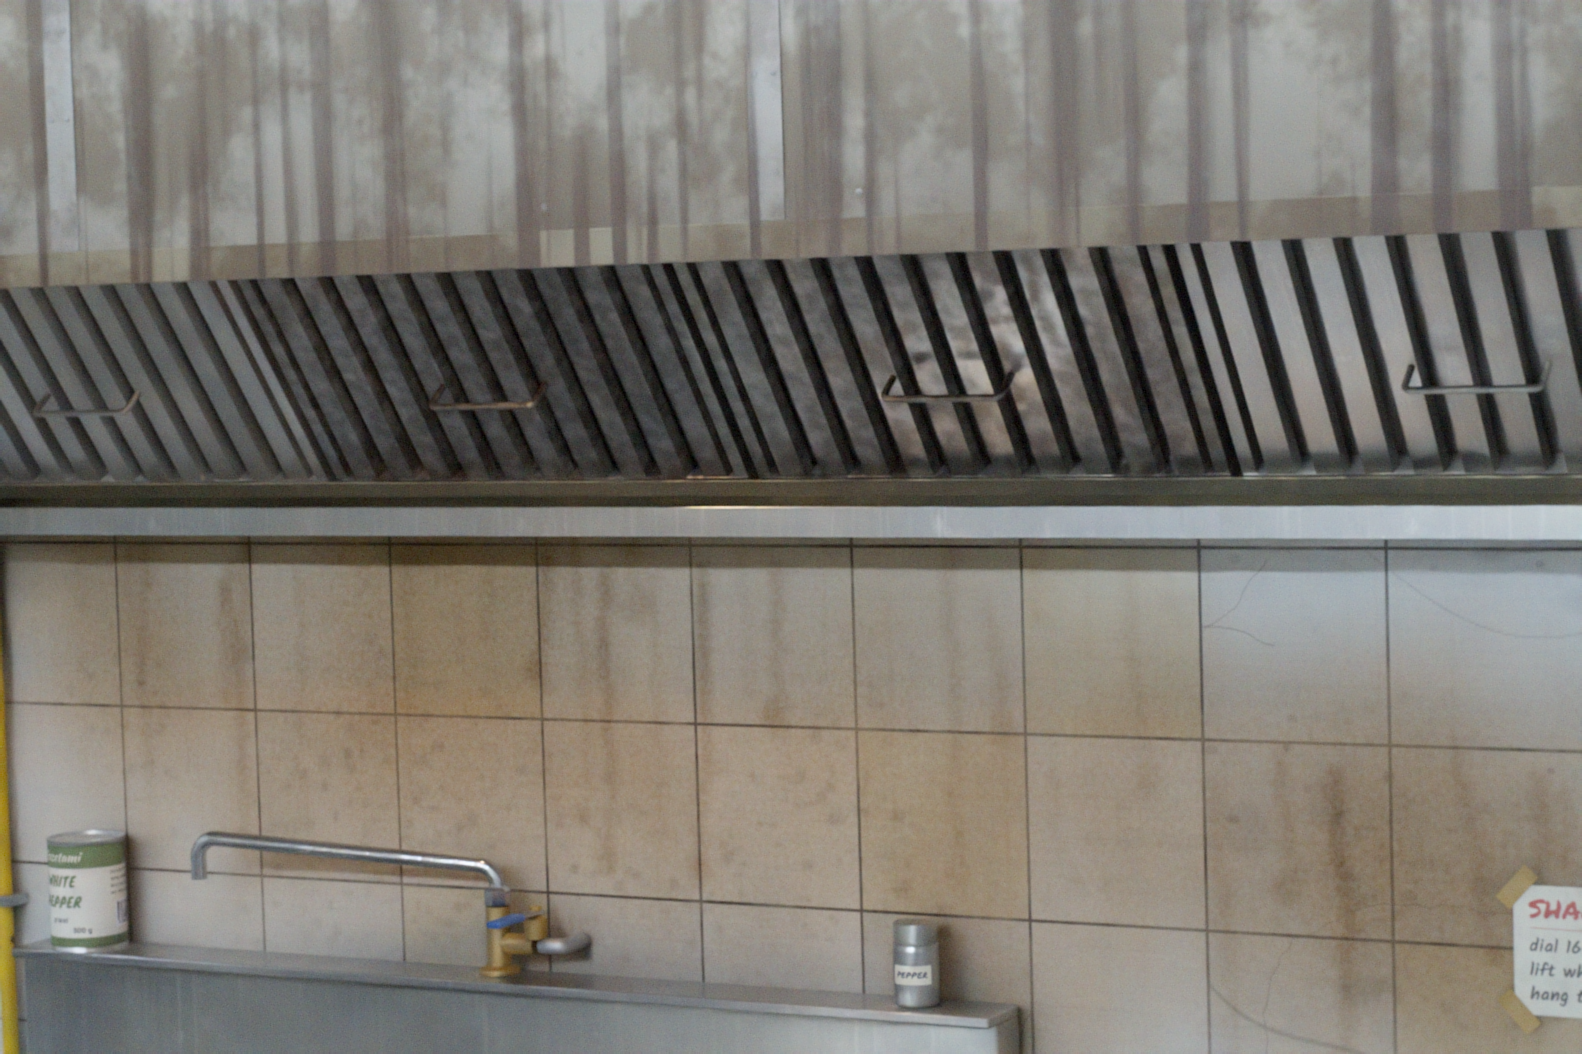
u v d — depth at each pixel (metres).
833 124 2.854
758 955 3.846
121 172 3.196
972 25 2.797
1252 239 2.696
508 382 3.707
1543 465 3.280
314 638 4.091
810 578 3.785
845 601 3.767
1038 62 2.773
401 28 3.046
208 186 3.152
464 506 3.976
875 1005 3.703
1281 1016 3.569
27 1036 4.331
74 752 4.267
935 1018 3.646
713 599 3.842
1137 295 3.313
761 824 3.833
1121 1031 3.652
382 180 3.066
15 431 4.082
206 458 3.974
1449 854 3.476
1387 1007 3.516
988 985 3.719
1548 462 3.286
